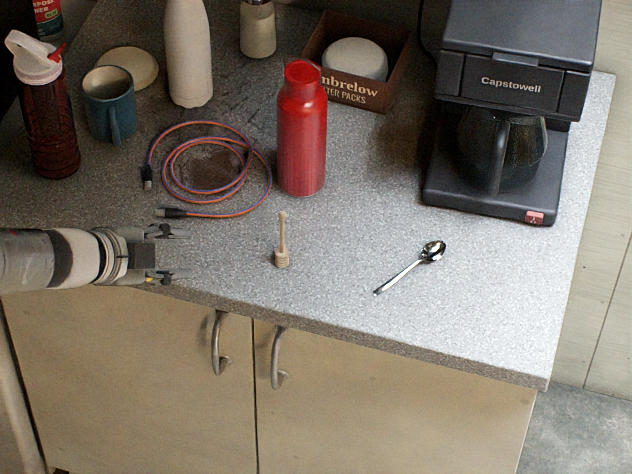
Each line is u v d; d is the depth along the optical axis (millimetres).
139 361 2152
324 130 1903
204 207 1974
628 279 2548
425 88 2143
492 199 1947
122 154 2039
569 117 1780
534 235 1952
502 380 1829
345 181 2012
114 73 2036
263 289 1880
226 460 2321
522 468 2734
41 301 2100
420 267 1910
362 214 1971
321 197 1991
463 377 1921
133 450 2395
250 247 1927
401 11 2207
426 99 2127
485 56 1734
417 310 1861
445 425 2032
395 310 1860
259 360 2045
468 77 1764
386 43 2161
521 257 1925
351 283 1889
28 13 2141
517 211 1944
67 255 1506
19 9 2104
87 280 1551
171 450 2353
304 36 2216
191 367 2119
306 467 2257
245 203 1981
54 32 2267
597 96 2139
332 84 2089
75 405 2329
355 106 2109
